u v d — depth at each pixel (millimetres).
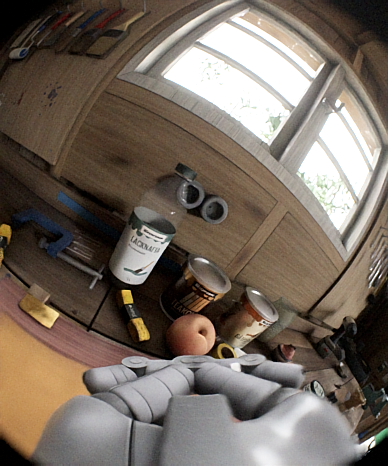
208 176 357
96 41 152
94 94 253
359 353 714
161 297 330
